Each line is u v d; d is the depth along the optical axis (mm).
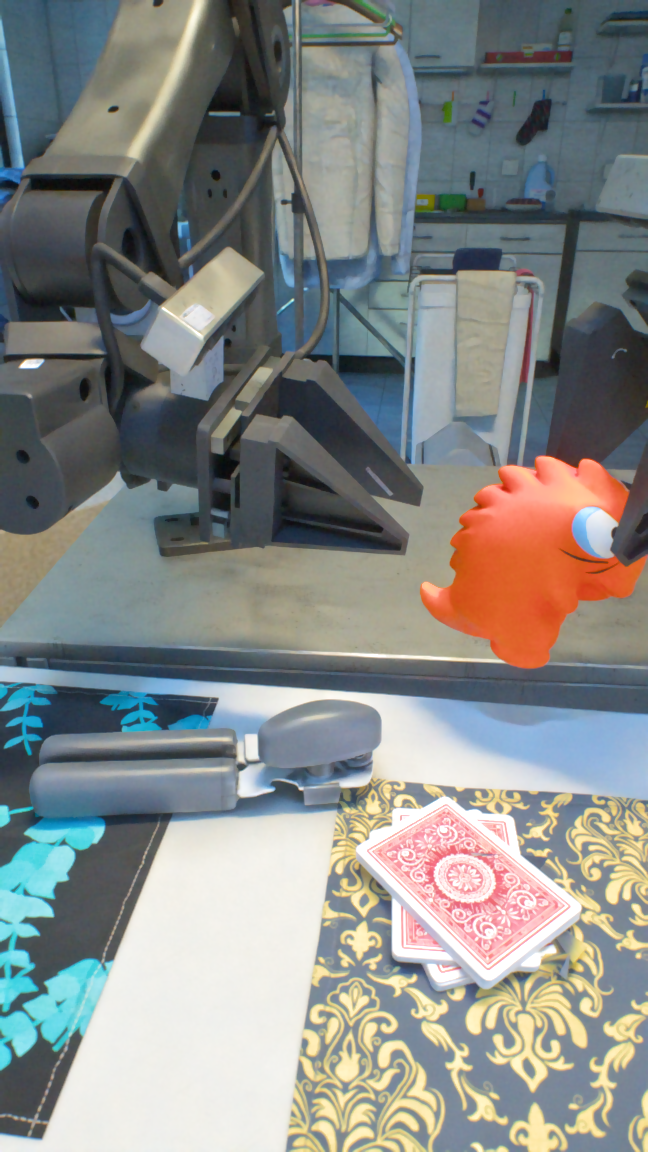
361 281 2523
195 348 354
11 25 4135
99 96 425
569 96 4367
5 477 362
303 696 524
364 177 2263
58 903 373
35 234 379
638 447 3436
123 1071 304
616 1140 282
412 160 2397
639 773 457
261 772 431
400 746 478
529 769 460
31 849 403
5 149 4286
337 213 2340
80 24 4500
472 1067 305
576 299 4448
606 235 4284
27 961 345
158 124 409
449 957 336
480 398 2227
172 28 441
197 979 339
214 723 498
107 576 661
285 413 440
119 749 430
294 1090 297
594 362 404
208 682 540
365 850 382
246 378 415
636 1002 329
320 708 412
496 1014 324
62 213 377
